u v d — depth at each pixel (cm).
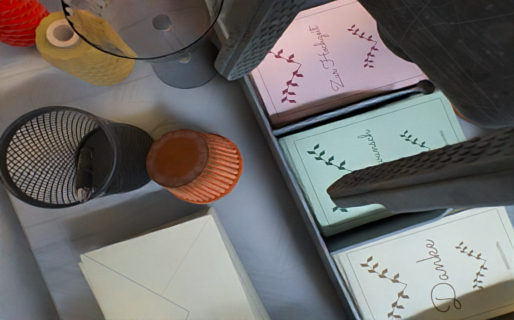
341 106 26.2
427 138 24.9
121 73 27.0
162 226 26.5
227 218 28.5
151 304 23.4
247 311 23.3
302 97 25.3
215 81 29.4
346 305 23.9
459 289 24.2
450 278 24.2
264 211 28.5
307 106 25.2
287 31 25.5
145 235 23.7
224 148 23.3
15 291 28.3
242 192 28.7
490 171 6.6
